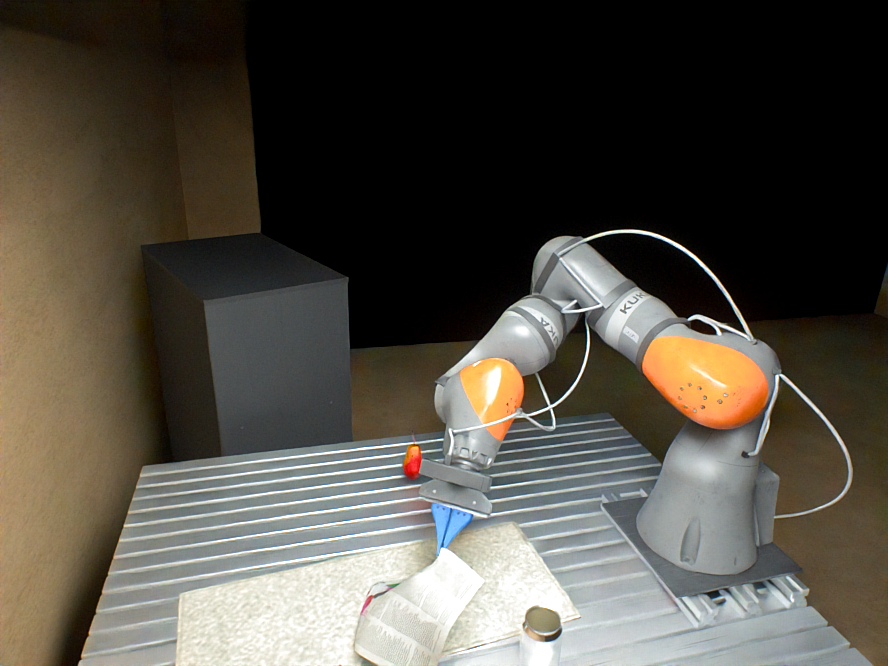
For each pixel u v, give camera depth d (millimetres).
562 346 4683
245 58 3716
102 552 1950
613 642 1103
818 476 3146
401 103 4021
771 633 1131
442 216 4348
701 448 1210
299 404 1849
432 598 1027
